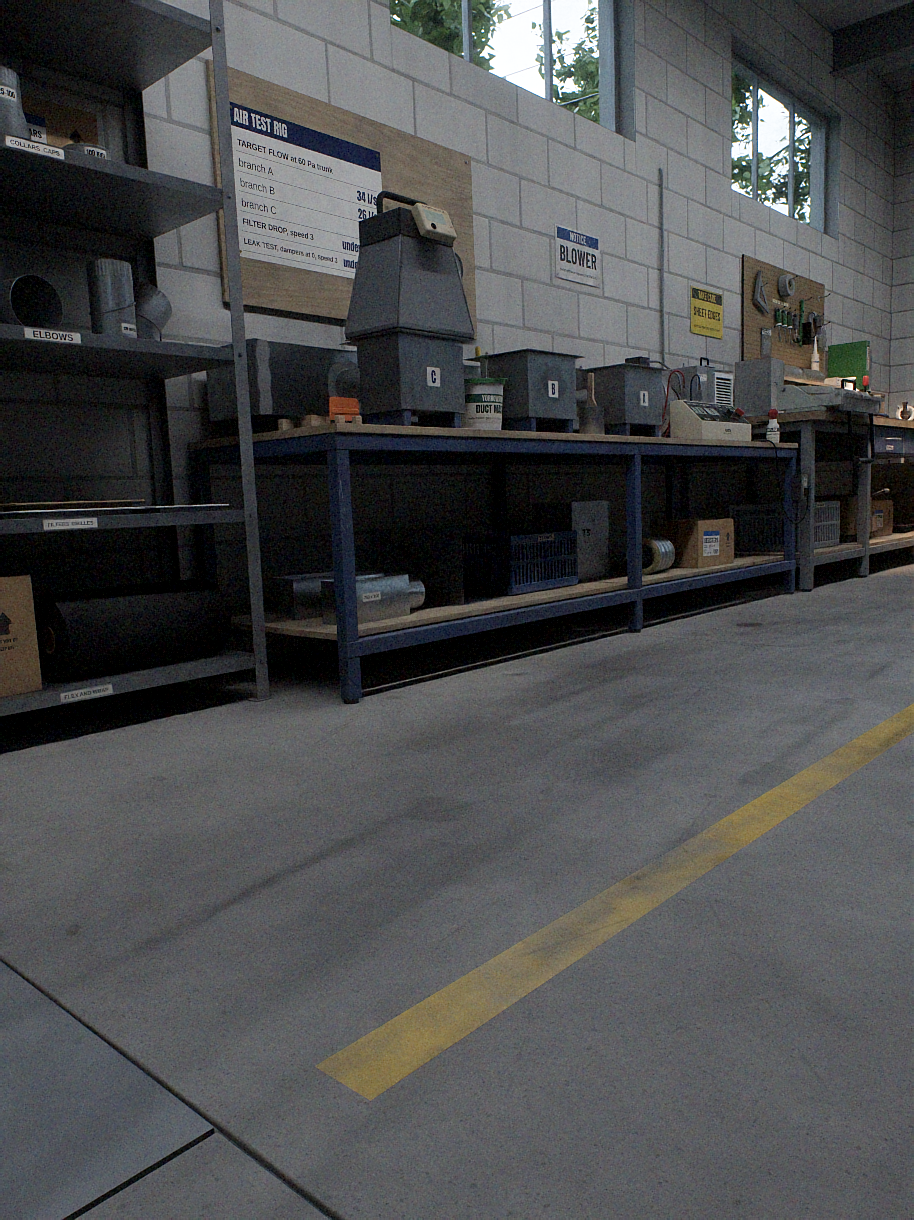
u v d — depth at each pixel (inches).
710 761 67.26
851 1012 34.58
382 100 124.70
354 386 104.42
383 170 124.64
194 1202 26.40
